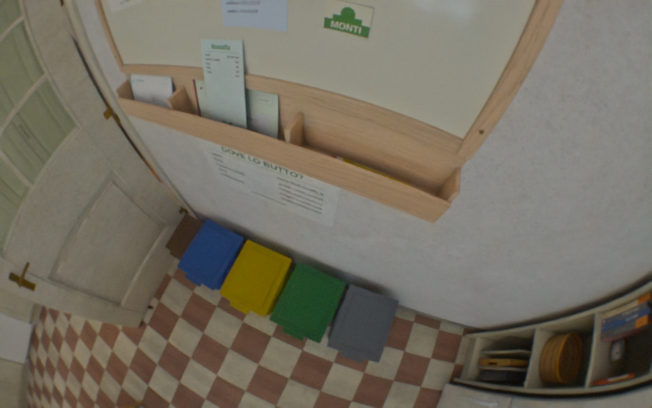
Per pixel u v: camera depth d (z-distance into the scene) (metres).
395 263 0.809
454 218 0.482
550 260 0.428
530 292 0.595
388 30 0.231
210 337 1.213
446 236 0.550
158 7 0.274
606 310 0.352
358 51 0.270
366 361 1.200
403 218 0.565
